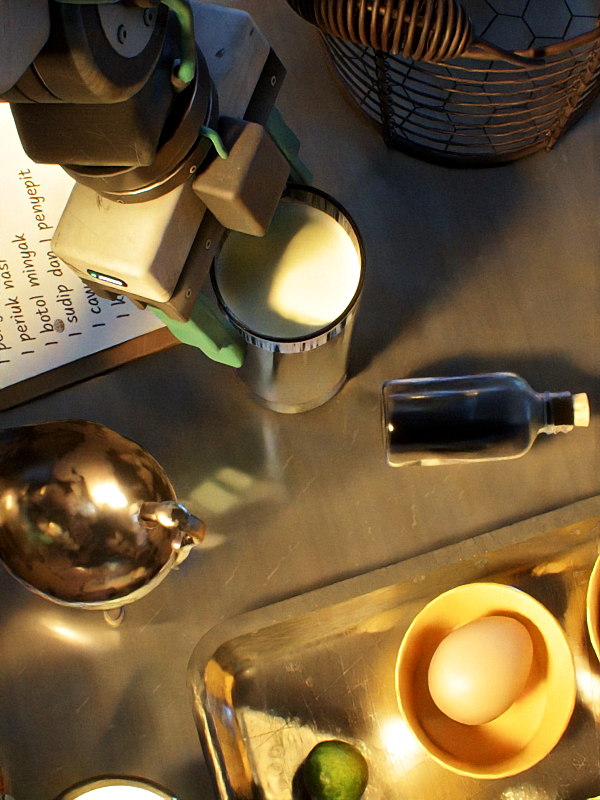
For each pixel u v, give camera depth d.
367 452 0.946
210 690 0.894
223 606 0.925
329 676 0.914
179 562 0.885
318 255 0.871
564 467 0.943
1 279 0.968
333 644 0.917
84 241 0.753
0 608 0.925
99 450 0.910
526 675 0.883
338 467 0.944
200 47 0.764
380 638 0.919
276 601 0.926
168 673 0.916
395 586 0.904
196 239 0.770
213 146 0.756
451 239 0.977
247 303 0.864
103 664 0.917
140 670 0.917
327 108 0.998
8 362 0.956
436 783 0.899
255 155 0.752
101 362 0.957
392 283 0.970
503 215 0.980
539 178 0.986
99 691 0.914
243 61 0.767
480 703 0.868
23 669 0.917
